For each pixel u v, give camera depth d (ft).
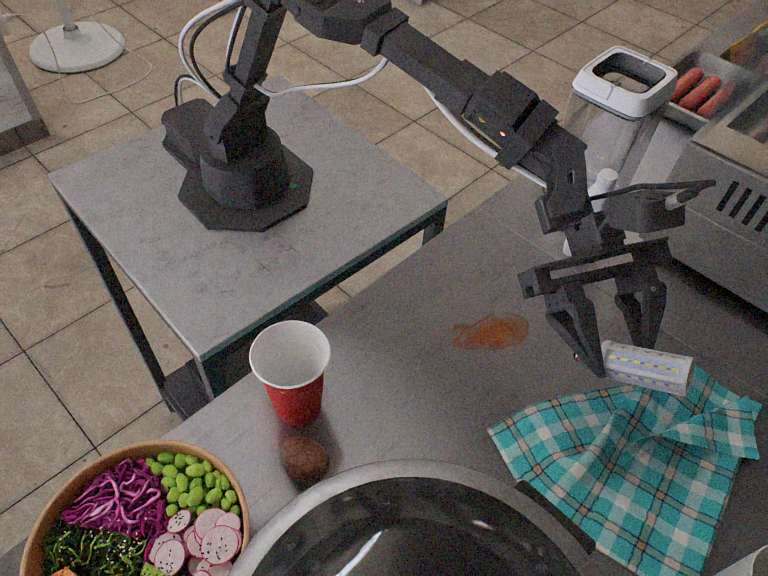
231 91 2.694
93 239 3.627
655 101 2.445
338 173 3.348
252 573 1.308
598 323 2.531
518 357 2.413
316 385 1.997
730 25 4.153
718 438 2.170
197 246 2.974
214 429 2.181
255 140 3.041
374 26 2.012
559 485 2.069
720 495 2.050
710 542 1.955
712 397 2.308
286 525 1.374
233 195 3.036
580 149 1.887
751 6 4.332
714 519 1.999
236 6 2.275
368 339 2.445
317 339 2.057
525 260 2.742
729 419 2.213
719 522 1.996
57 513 1.785
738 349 2.470
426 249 2.767
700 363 2.422
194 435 2.164
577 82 2.529
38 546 1.718
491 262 2.728
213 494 1.812
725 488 2.065
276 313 2.784
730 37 4.051
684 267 2.744
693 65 3.764
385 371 2.354
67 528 1.759
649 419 2.218
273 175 3.041
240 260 2.925
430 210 3.191
